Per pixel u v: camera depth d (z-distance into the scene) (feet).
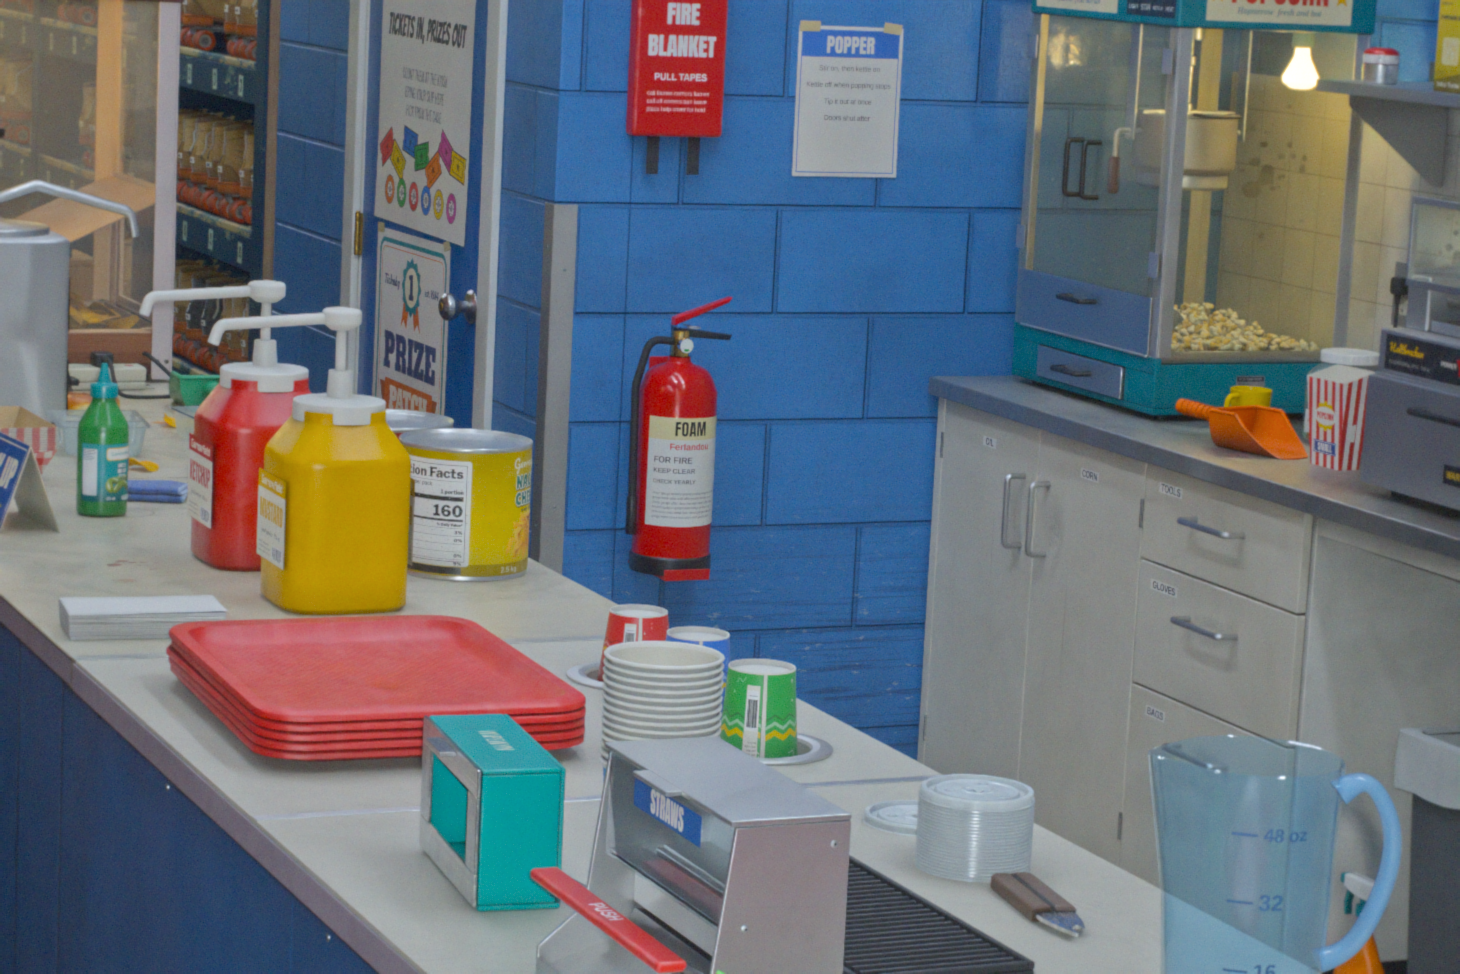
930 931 8.850
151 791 11.093
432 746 9.122
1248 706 19.187
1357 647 18.883
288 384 13.194
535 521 21.614
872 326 22.218
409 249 23.703
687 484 21.267
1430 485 17.956
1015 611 21.574
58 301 16.192
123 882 11.441
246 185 27.708
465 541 13.177
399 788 10.113
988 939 8.792
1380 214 21.423
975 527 22.027
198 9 28.977
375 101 24.305
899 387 22.367
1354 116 21.004
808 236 21.936
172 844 10.875
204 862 10.544
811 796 7.985
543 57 21.345
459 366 22.851
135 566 13.182
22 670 12.867
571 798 10.085
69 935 12.281
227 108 29.983
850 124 21.913
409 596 12.877
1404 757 18.024
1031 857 9.567
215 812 10.035
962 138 22.250
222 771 10.205
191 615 11.960
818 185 21.905
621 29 21.209
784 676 10.706
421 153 23.433
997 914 9.134
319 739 10.200
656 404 21.209
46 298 16.154
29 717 12.779
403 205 23.785
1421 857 18.027
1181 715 19.825
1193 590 19.681
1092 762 20.751
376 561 12.492
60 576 12.923
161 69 17.746
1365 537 18.252
